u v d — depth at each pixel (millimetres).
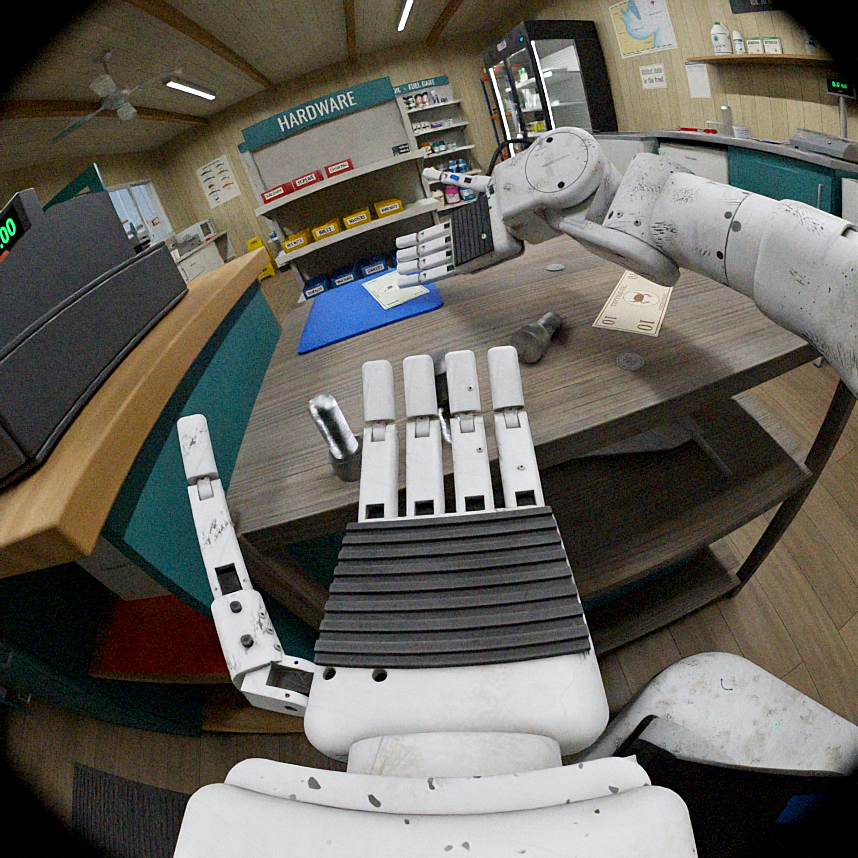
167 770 680
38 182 1716
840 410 352
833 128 756
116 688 537
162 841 473
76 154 2093
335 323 522
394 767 56
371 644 91
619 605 766
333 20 2163
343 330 494
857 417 911
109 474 202
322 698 81
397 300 519
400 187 1799
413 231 1962
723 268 200
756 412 562
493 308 436
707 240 200
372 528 133
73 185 1710
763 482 464
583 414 272
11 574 168
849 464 815
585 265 474
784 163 879
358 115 1520
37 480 196
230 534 131
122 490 229
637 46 1671
